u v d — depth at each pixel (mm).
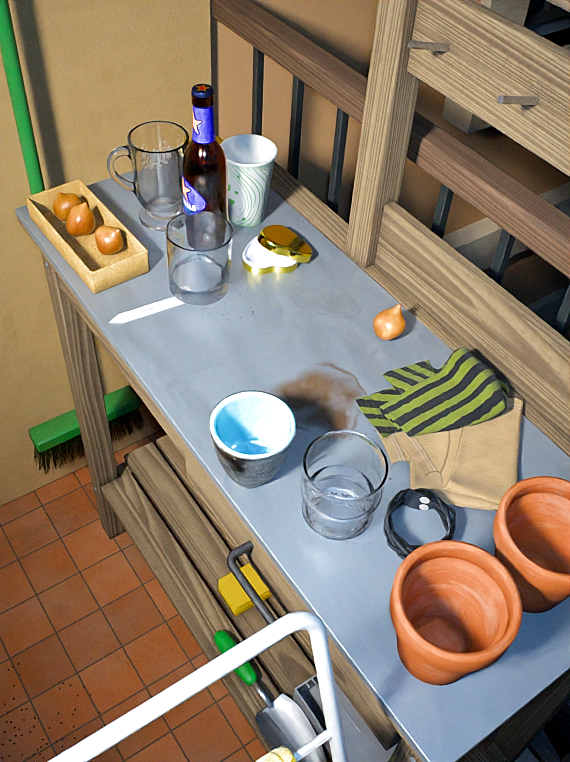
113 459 1566
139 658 1571
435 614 733
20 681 1528
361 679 711
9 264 1388
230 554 853
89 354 1340
